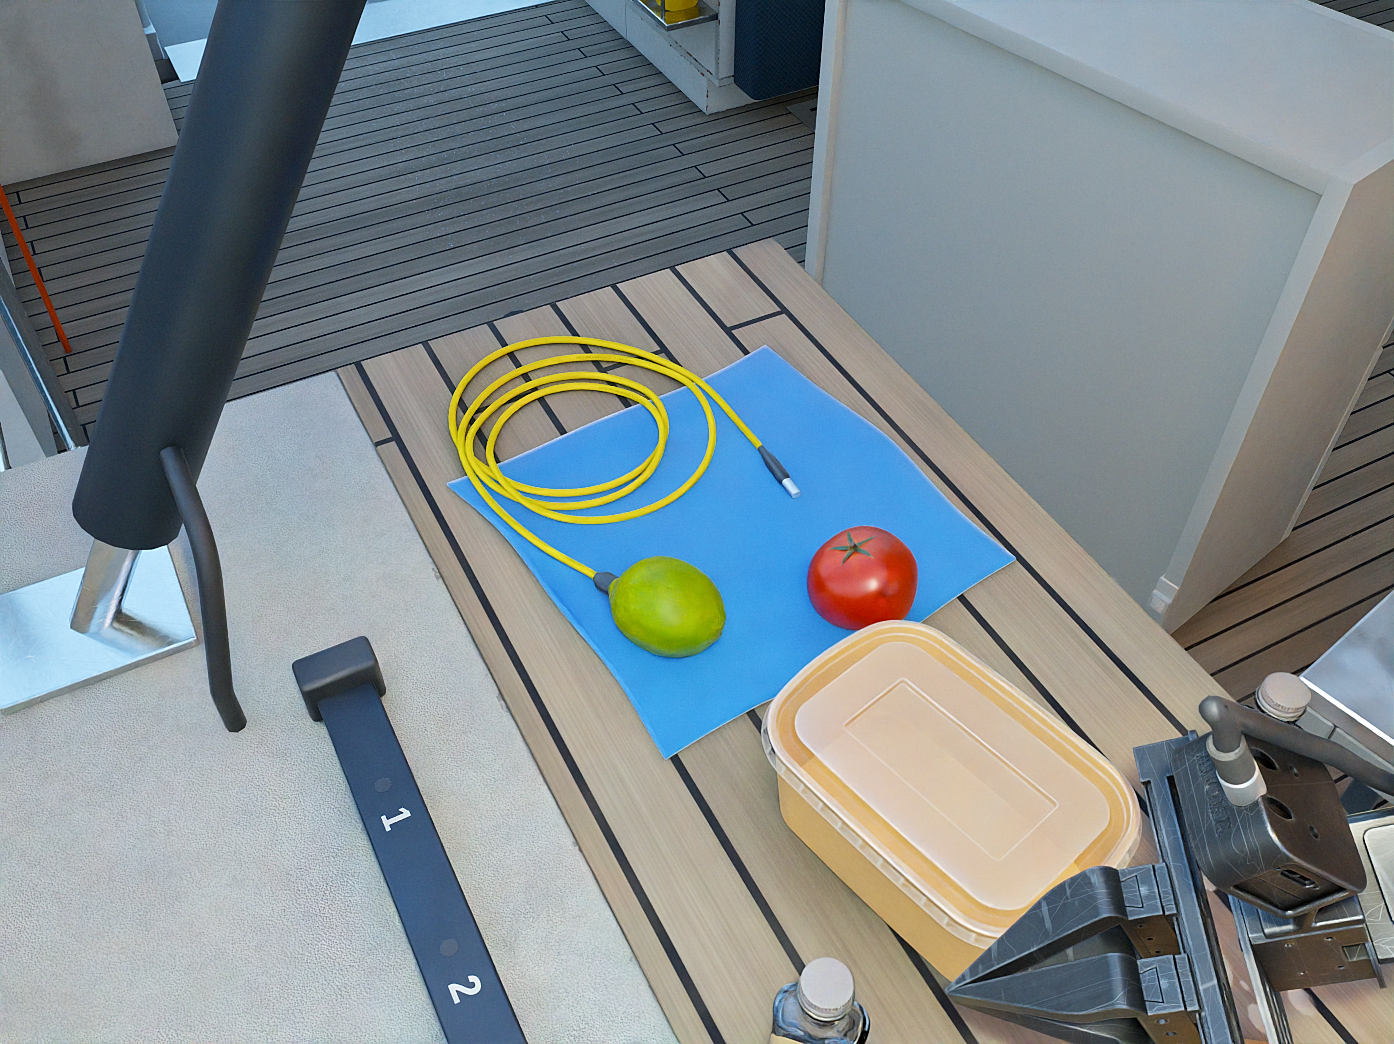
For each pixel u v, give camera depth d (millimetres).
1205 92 1406
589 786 678
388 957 612
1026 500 828
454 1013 573
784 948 615
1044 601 768
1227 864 355
